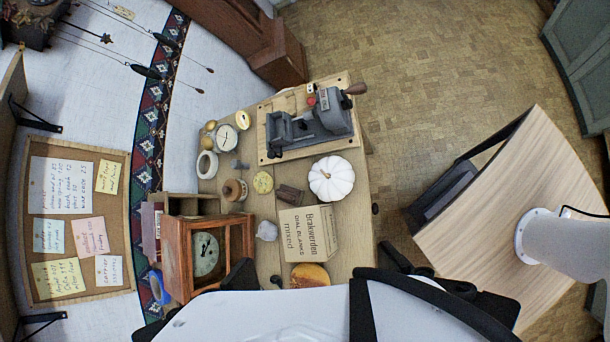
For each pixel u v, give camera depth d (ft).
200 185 2.397
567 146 0.613
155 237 1.410
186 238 1.210
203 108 2.694
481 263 0.917
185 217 1.396
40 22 0.451
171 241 1.167
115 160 1.493
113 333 1.036
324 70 4.490
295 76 4.262
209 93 2.822
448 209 1.098
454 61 3.008
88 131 1.256
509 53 2.324
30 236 0.643
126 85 1.626
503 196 0.901
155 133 1.973
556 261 0.415
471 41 2.784
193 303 0.193
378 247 0.385
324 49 4.559
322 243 1.241
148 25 1.795
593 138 1.194
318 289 0.204
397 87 3.613
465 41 2.857
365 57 4.007
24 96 0.604
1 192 0.428
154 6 1.823
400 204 3.395
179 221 1.149
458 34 2.930
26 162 0.680
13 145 0.577
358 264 1.380
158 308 1.572
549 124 0.709
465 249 0.996
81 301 0.882
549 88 1.844
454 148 2.985
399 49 3.622
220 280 1.446
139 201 1.708
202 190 2.364
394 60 3.671
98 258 1.165
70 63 1.002
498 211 0.909
